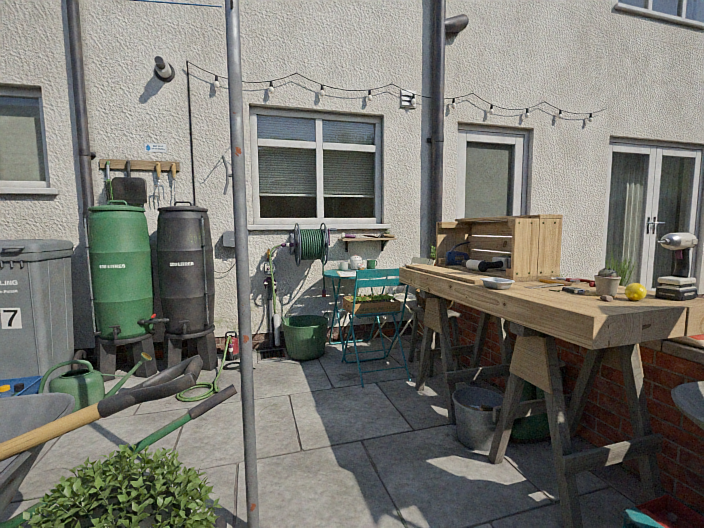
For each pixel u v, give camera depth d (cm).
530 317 122.4
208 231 262.5
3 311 207.4
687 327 111.1
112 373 249.8
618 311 105.2
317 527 124.9
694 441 130.0
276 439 177.9
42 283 213.8
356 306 246.6
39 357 216.3
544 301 120.4
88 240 238.4
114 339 236.5
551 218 166.1
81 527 35.9
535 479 147.7
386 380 245.9
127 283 240.3
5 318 208.2
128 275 240.3
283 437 179.6
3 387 186.0
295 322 310.4
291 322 307.6
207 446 172.5
